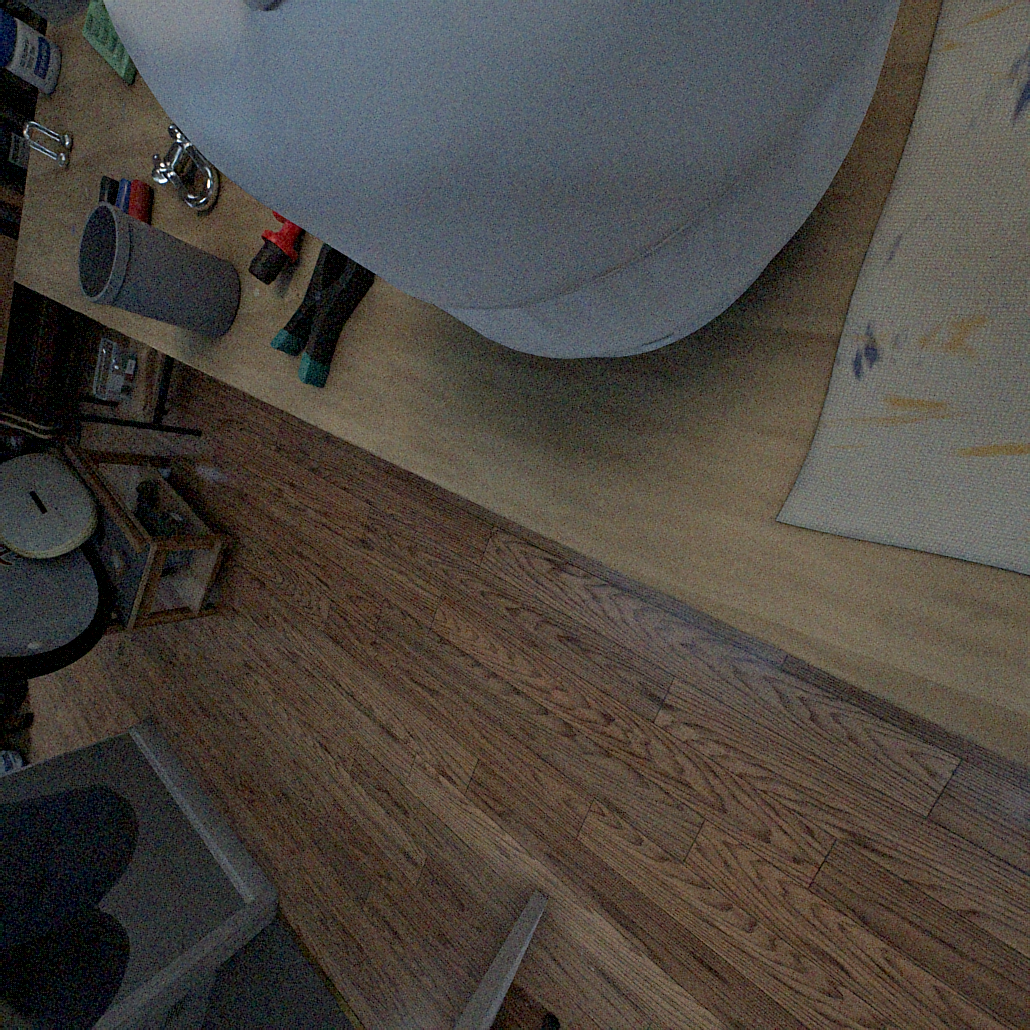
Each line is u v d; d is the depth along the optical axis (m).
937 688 0.182
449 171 0.087
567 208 0.100
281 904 1.755
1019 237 0.172
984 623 0.176
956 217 0.180
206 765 2.029
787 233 0.154
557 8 0.066
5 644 1.346
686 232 0.124
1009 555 0.172
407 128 0.079
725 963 0.989
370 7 0.067
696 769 1.022
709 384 0.225
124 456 2.080
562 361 0.265
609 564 0.250
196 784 2.059
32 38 0.633
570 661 1.174
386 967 1.481
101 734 2.576
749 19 0.077
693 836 1.024
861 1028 0.872
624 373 0.247
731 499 0.220
